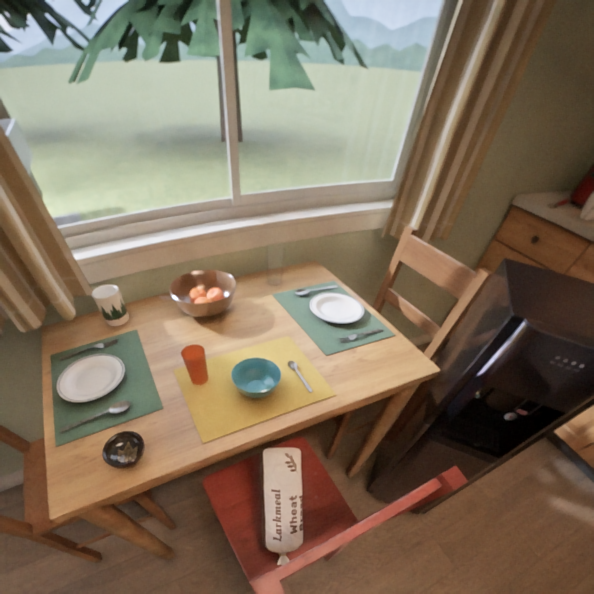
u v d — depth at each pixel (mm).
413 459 1008
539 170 1163
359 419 1629
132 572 1186
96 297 795
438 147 794
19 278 665
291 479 701
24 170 537
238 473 926
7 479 1316
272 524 705
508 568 1213
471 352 685
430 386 952
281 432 667
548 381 581
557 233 1154
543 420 686
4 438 874
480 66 634
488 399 799
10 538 1242
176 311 889
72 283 773
